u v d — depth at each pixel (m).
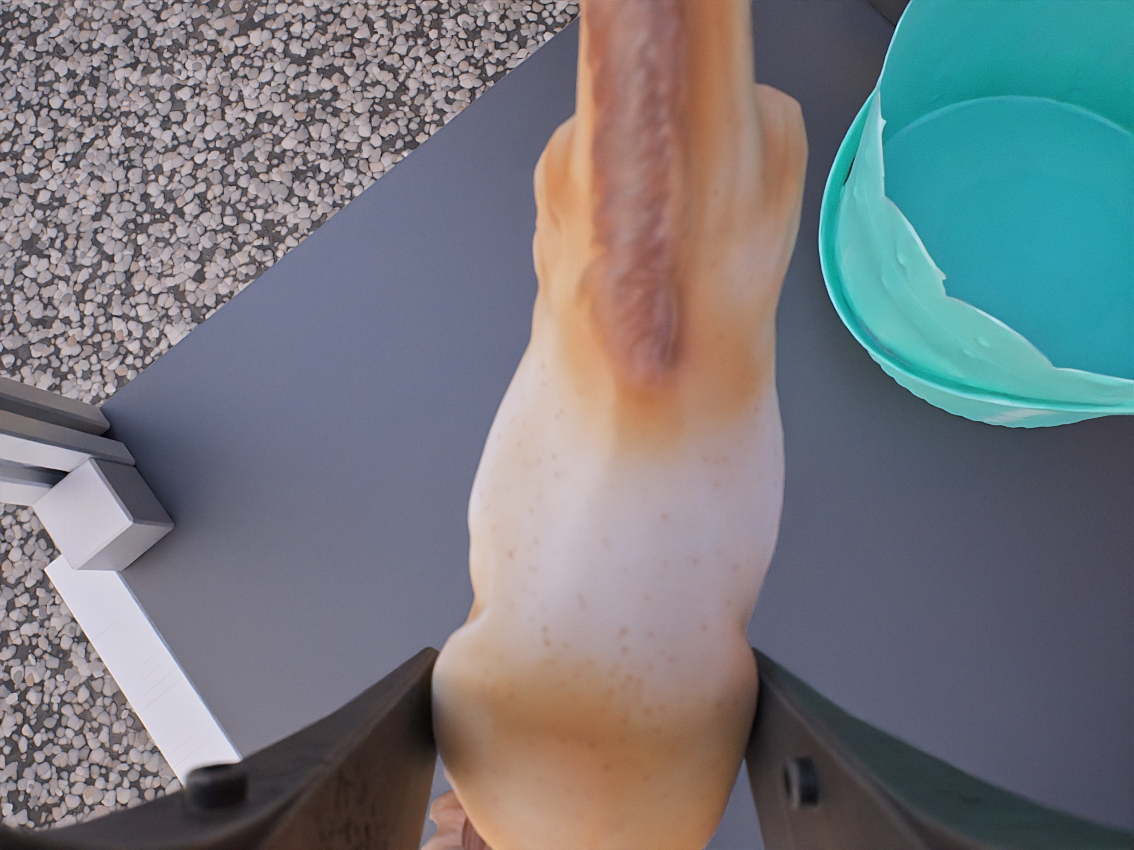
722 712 0.117
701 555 0.116
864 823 0.084
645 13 0.083
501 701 0.116
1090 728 0.353
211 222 1.270
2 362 1.268
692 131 0.092
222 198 1.278
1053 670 0.358
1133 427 0.373
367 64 1.292
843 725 0.100
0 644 1.186
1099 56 0.371
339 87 1.290
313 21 1.318
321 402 0.418
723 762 0.120
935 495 0.377
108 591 0.415
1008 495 0.373
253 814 0.073
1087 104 0.396
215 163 1.287
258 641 0.399
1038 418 0.346
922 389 0.372
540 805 0.120
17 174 1.327
